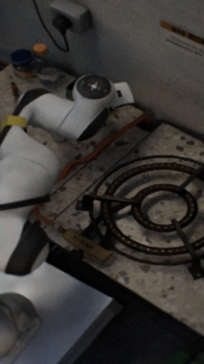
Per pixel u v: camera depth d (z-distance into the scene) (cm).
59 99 114.1
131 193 141.4
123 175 134.4
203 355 175.9
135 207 130.4
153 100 144.3
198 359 176.1
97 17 119.8
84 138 114.9
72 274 215.3
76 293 146.0
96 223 132.7
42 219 134.9
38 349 140.2
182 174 142.7
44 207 141.5
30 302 145.0
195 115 137.1
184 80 122.9
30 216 140.7
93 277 214.1
